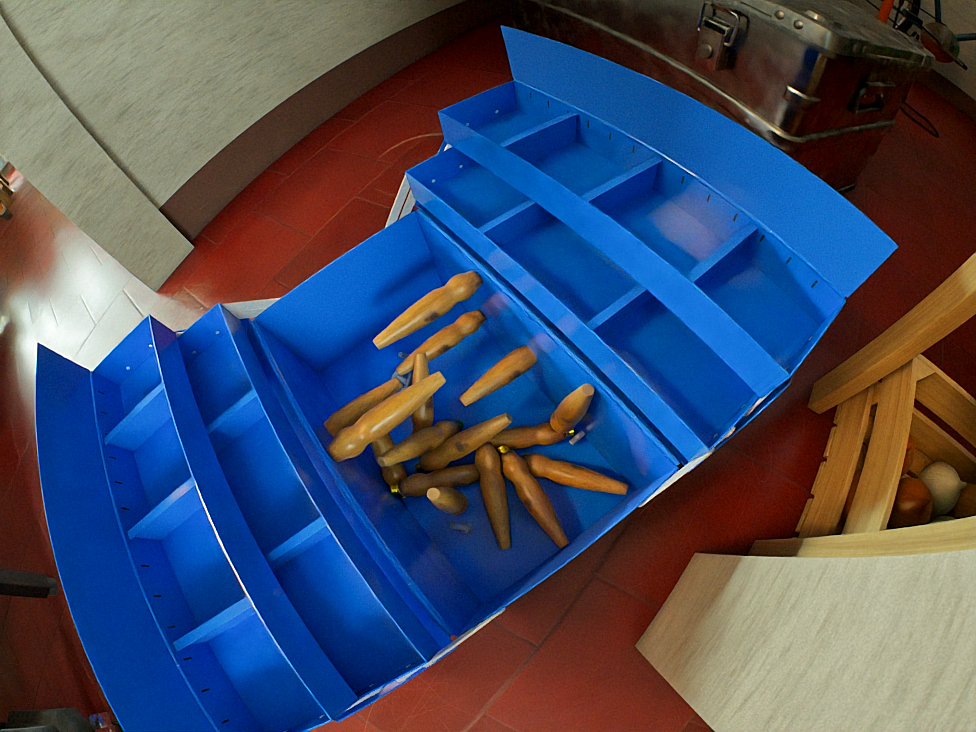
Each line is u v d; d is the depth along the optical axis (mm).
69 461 196
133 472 263
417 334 522
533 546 405
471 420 469
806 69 282
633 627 357
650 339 305
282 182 707
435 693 348
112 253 521
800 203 193
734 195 239
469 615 314
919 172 573
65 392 227
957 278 185
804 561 188
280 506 291
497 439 430
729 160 219
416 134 709
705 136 220
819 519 330
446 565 387
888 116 373
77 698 325
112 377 298
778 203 209
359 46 719
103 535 190
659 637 311
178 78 461
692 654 236
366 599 257
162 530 237
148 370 310
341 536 252
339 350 510
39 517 478
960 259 467
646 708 314
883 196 546
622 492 383
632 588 374
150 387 302
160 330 296
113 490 227
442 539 419
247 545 227
